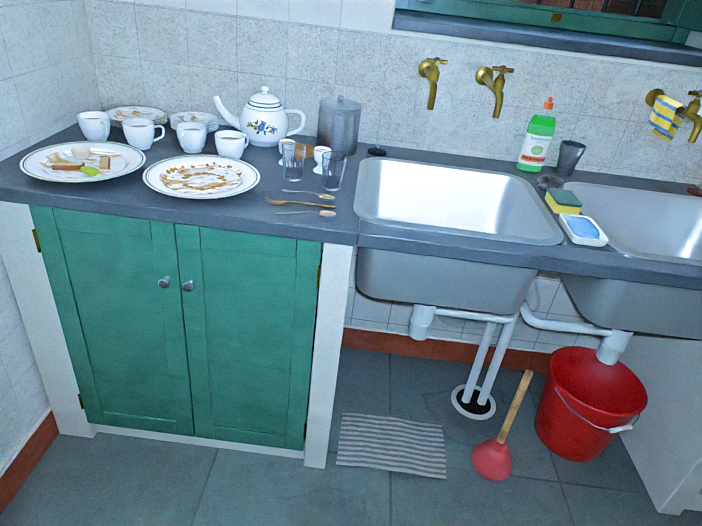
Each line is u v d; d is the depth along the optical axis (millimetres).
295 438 1436
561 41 1344
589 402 1768
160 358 1311
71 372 1374
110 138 1347
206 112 1535
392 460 1572
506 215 1446
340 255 1102
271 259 1115
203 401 1381
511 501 1494
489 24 1484
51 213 1087
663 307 1159
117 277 1176
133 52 1455
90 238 1122
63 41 1327
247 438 1453
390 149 1519
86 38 1429
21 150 1218
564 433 1592
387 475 1526
